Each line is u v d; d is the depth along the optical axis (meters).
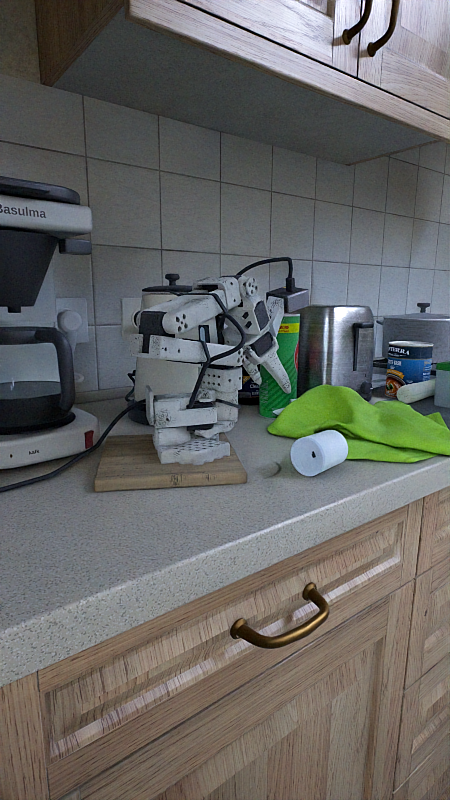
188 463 0.546
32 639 0.304
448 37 0.874
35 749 0.347
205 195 0.997
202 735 0.455
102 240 0.882
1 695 0.324
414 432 0.633
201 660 0.447
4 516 0.443
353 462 0.594
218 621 0.448
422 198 1.463
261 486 0.517
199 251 1.013
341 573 0.551
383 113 0.803
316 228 1.211
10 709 0.330
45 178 0.804
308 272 1.222
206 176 0.991
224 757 0.490
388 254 1.410
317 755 0.592
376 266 1.386
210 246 1.027
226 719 0.472
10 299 0.573
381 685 0.661
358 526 0.554
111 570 0.357
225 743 0.478
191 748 0.449
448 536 0.706
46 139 0.794
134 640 0.385
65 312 0.825
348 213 1.273
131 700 0.404
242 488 0.512
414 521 0.633
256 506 0.468
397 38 0.797
